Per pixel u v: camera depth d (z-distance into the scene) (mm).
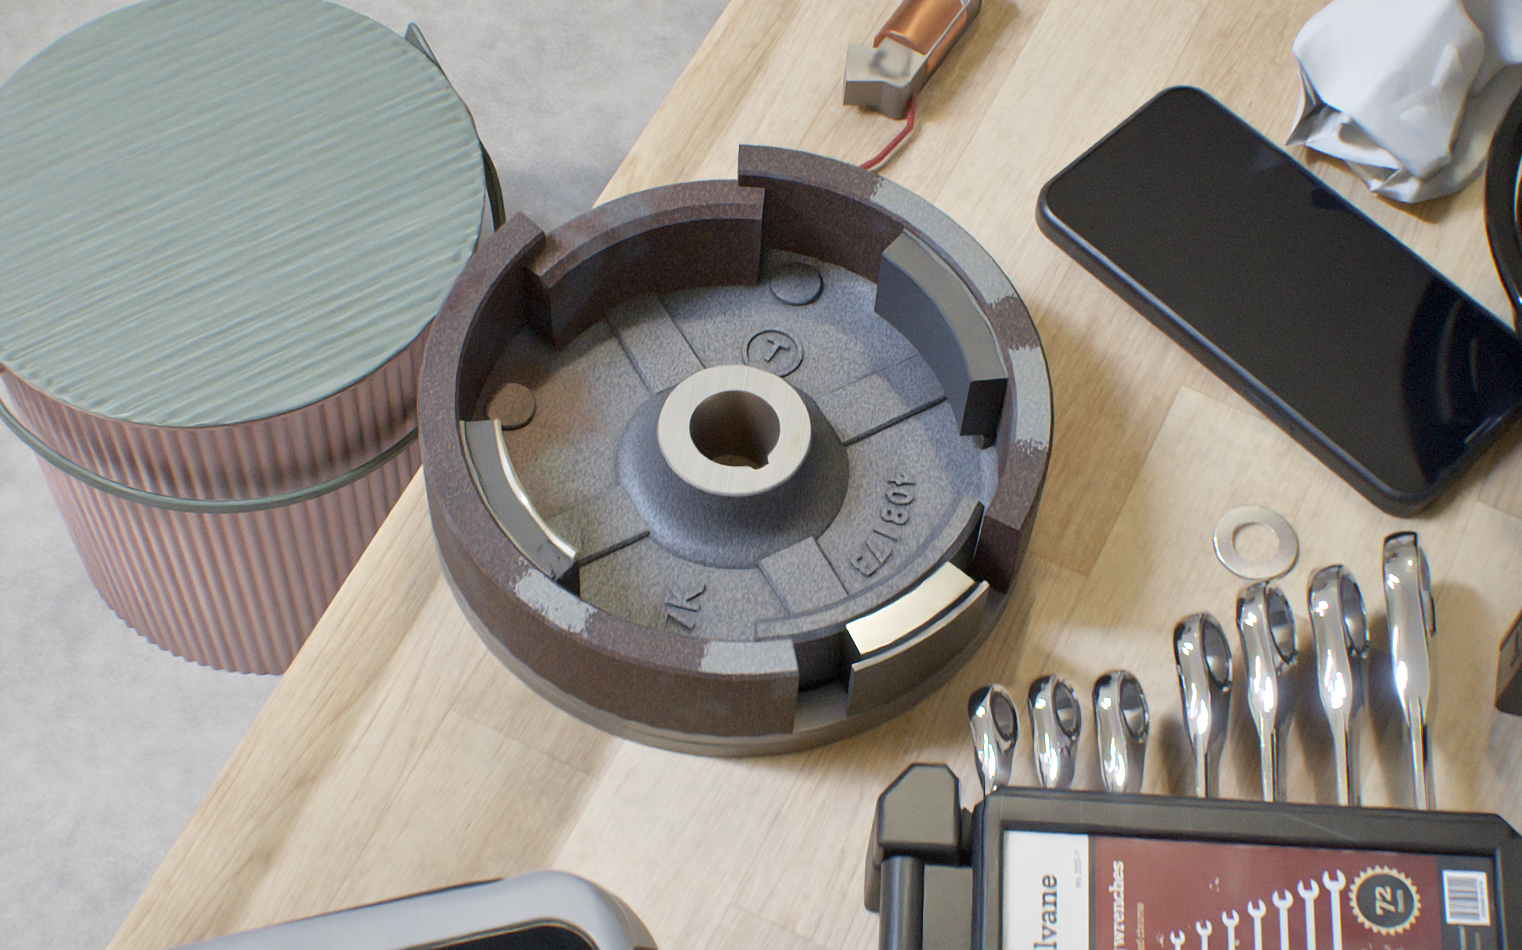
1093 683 672
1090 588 716
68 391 1403
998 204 783
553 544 666
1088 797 637
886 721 692
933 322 716
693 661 646
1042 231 775
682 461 697
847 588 702
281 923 601
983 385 700
